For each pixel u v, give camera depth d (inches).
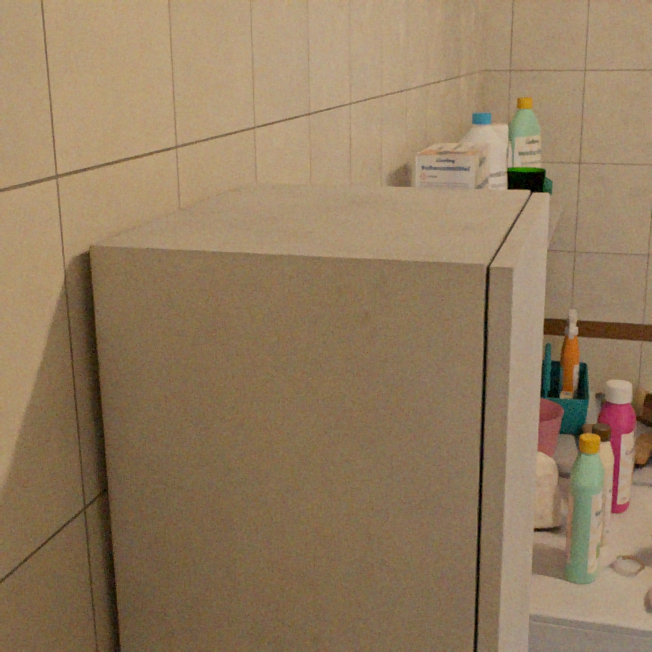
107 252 28.14
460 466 26.95
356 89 57.53
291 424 28.00
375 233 29.41
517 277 26.26
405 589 28.41
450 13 86.57
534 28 107.41
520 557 34.35
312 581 29.18
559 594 72.98
